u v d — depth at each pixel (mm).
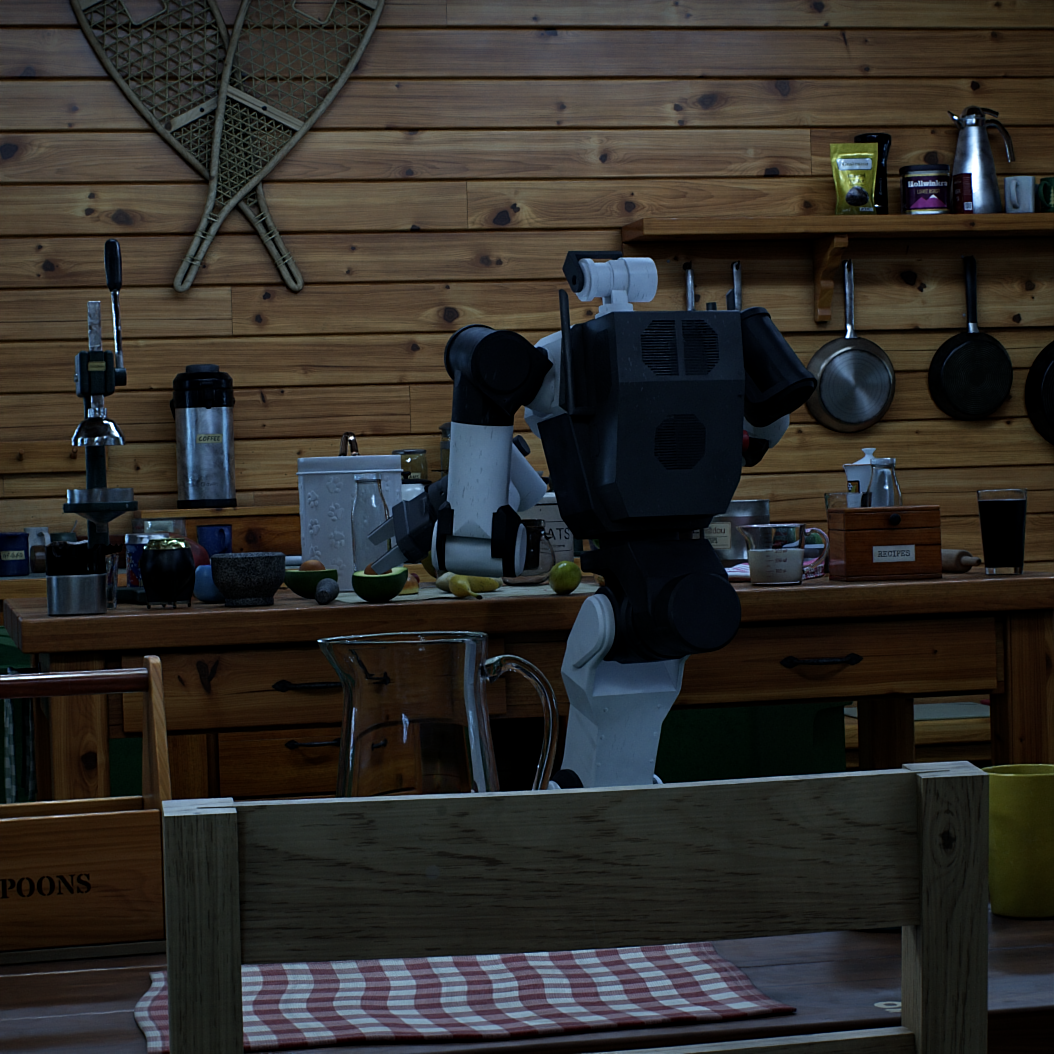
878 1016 1712
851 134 7326
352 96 7046
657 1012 1729
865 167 7146
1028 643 4750
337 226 7044
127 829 2022
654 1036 1677
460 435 3978
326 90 7032
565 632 4591
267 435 7015
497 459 3978
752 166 7270
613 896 1335
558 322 7168
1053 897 2053
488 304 7128
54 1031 1748
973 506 7414
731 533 5126
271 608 4458
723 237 7121
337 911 1325
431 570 5258
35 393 6911
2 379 6875
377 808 1324
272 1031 1716
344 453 5150
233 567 4525
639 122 7204
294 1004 1803
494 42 7121
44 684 2048
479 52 7113
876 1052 1387
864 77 7335
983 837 1371
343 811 1324
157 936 2028
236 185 6947
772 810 1354
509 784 7147
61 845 2009
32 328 6888
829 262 7172
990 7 7401
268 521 6806
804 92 7297
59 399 6904
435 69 7090
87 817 2014
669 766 5887
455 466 3988
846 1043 1383
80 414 6916
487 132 7121
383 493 5043
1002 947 1942
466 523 3985
